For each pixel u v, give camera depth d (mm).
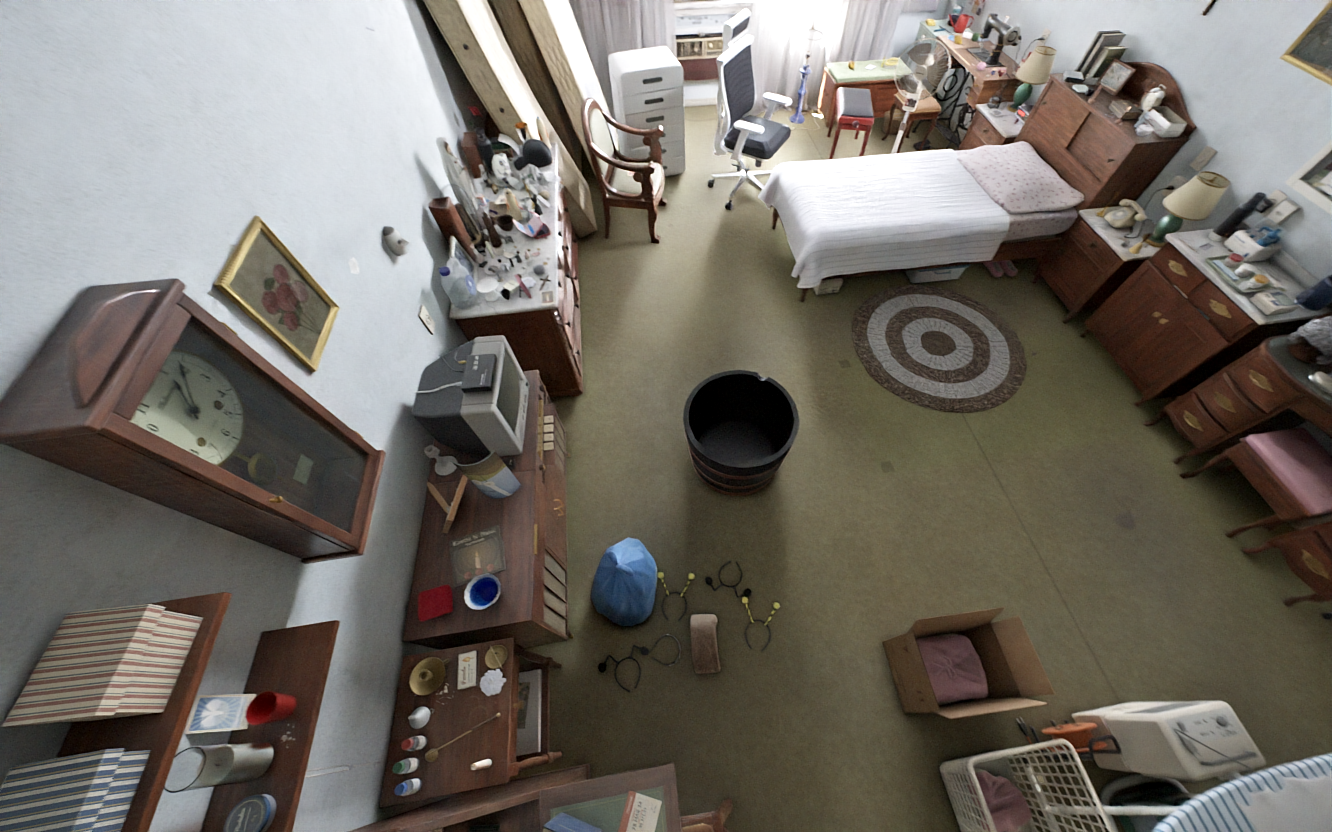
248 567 1064
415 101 2297
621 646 2261
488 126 3390
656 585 2252
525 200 2803
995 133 3783
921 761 2030
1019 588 2419
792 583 2424
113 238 879
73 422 674
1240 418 2439
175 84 1046
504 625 1610
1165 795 1876
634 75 3610
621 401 3022
